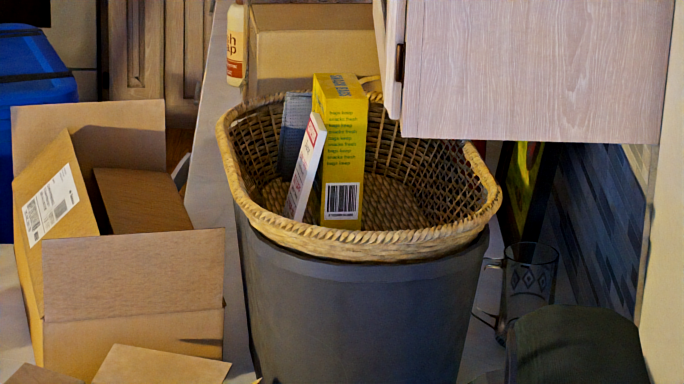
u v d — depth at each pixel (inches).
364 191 97.23
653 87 85.59
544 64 85.05
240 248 96.74
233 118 96.26
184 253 93.62
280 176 102.12
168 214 106.30
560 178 115.64
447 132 86.29
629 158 92.69
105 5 226.20
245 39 131.83
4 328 102.26
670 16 84.25
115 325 94.49
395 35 85.46
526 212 112.23
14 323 102.89
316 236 82.05
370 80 114.81
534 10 84.03
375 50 122.64
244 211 85.20
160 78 229.25
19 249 105.80
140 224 104.15
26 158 110.78
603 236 99.60
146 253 93.08
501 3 83.87
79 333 94.23
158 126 112.39
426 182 96.58
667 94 85.33
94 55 224.90
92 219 97.44
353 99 89.20
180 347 95.96
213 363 91.99
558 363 66.88
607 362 66.91
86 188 112.18
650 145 87.45
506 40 84.57
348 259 82.98
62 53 224.73
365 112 89.57
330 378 85.65
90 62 225.24
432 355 86.05
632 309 90.84
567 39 84.60
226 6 163.66
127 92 229.79
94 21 223.21
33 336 98.41
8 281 108.04
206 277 94.59
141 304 94.34
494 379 85.80
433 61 84.90
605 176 99.47
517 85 85.43
